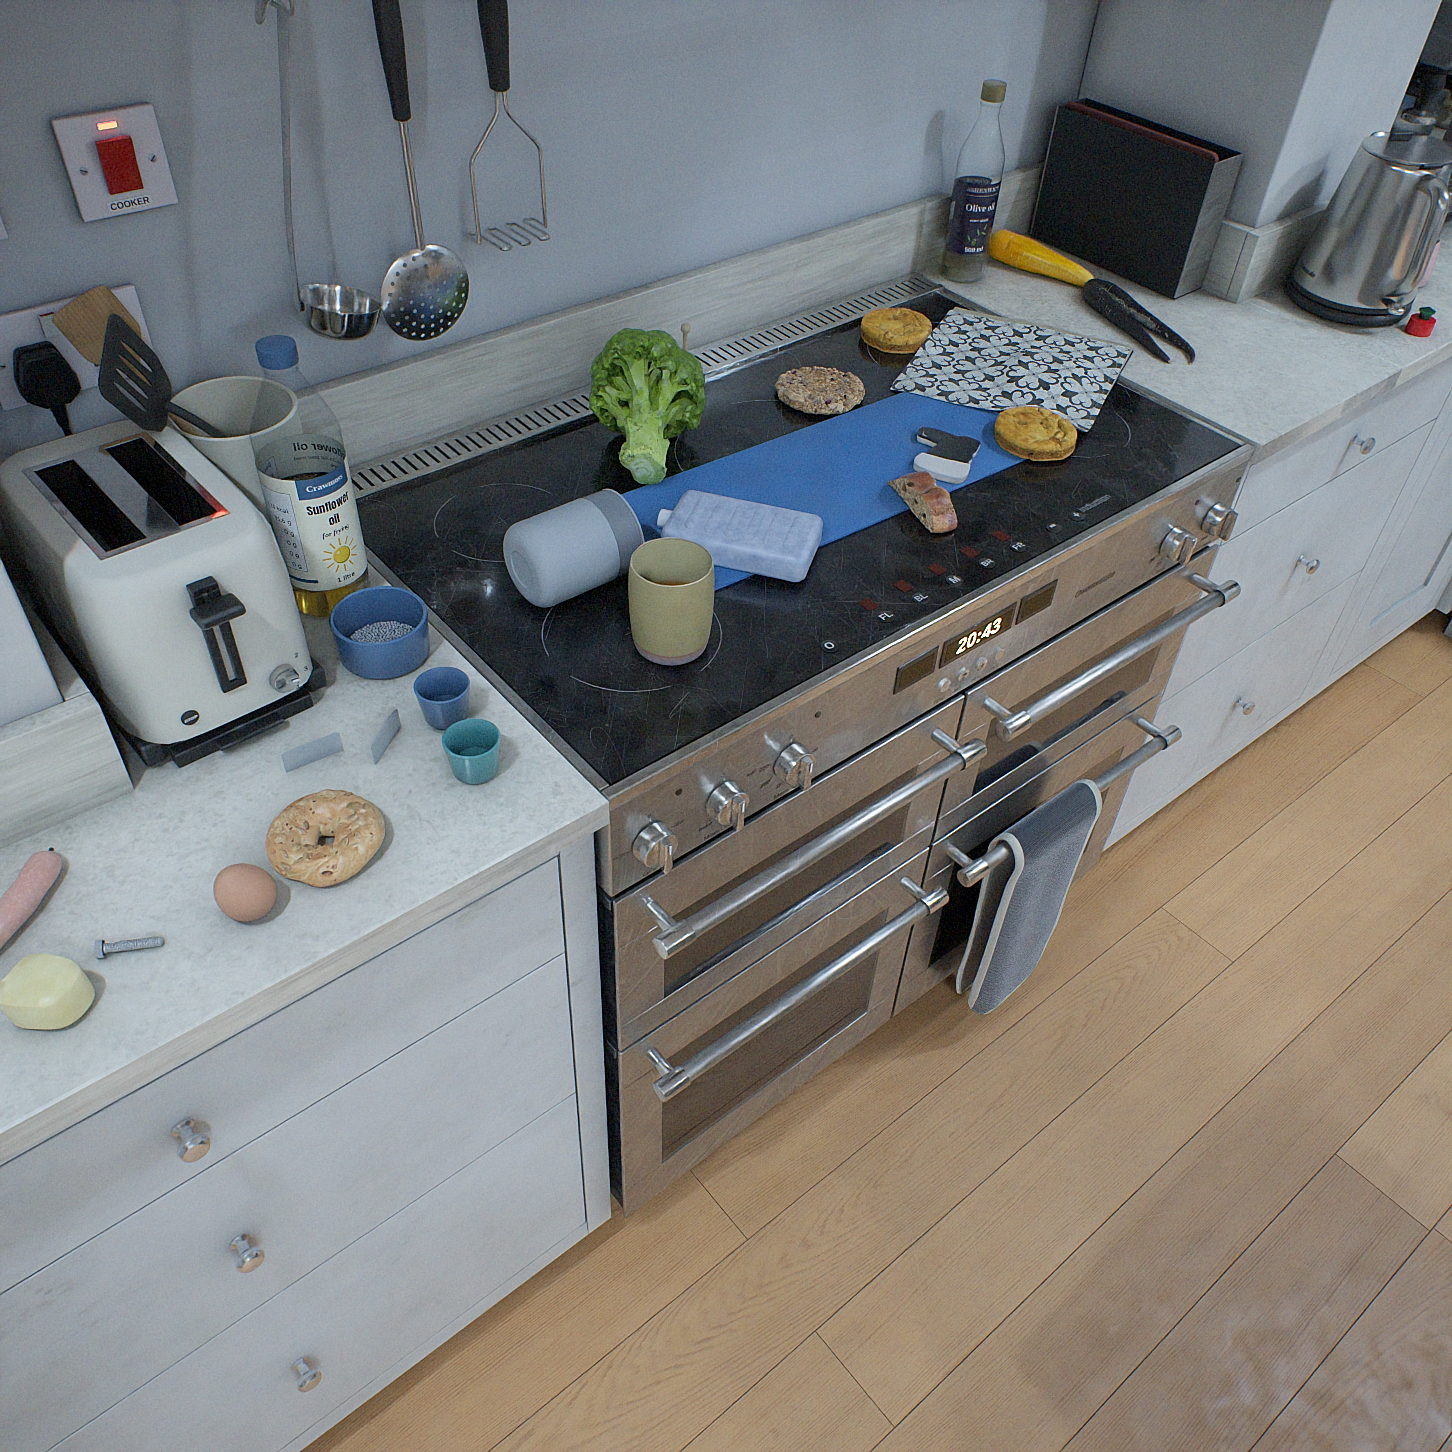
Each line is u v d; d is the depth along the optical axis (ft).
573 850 3.759
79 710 3.288
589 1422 5.187
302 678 3.733
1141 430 5.256
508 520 4.589
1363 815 7.882
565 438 5.014
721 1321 5.496
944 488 4.851
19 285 3.763
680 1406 5.245
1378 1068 6.569
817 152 5.485
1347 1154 6.209
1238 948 7.087
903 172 5.898
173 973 3.106
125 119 3.673
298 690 3.783
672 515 4.446
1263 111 5.724
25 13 3.413
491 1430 5.151
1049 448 4.980
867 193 5.821
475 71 4.293
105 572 3.245
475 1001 3.873
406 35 4.081
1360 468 6.353
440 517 4.583
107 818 3.457
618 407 4.781
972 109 5.963
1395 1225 5.959
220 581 3.367
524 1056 4.253
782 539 4.365
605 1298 5.544
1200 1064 6.534
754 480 4.833
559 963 4.065
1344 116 5.922
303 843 3.337
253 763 3.630
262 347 3.561
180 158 3.851
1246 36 5.649
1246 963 7.014
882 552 4.549
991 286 6.164
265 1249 3.889
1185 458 5.109
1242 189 5.944
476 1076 4.124
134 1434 3.996
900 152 5.812
